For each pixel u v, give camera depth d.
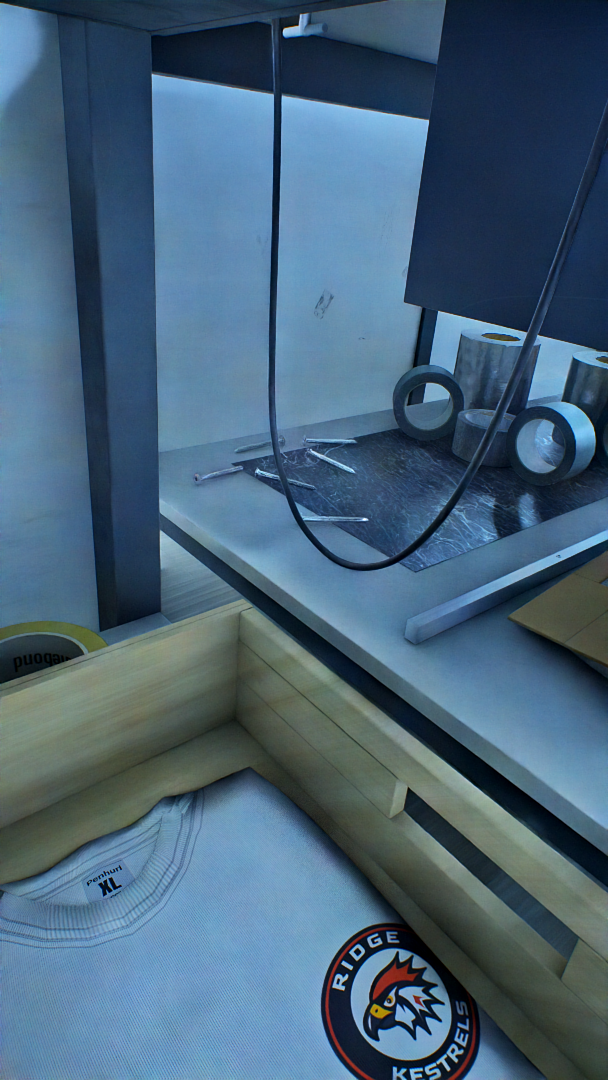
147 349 0.532
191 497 0.873
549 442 1.172
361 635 0.637
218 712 0.500
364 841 0.418
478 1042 0.323
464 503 0.918
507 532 0.850
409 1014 0.331
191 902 0.372
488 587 0.691
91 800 0.440
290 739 0.457
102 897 0.372
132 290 0.505
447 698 0.567
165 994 0.331
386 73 0.993
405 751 0.367
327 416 1.317
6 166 0.502
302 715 0.439
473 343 1.194
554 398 1.429
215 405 1.144
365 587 0.712
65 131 0.473
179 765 0.471
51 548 0.653
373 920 0.373
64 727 0.415
